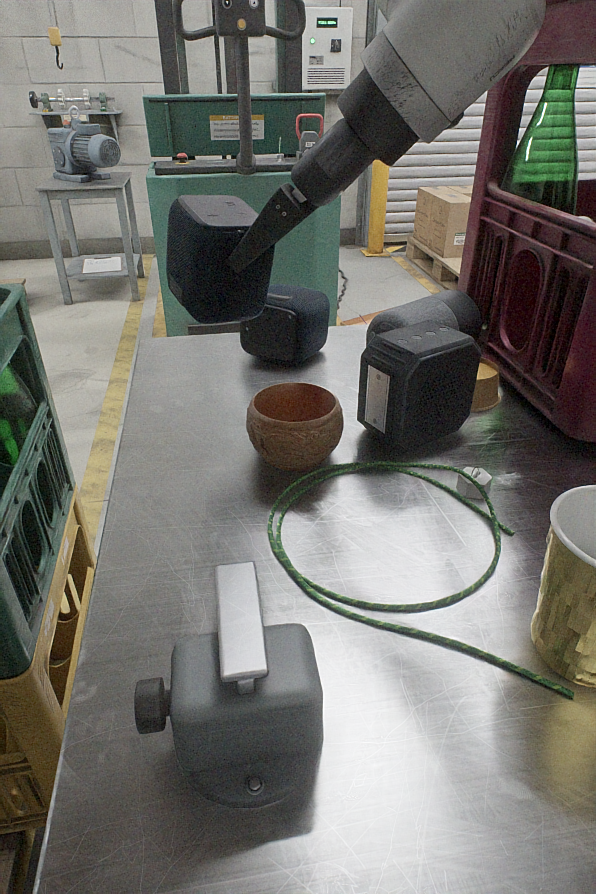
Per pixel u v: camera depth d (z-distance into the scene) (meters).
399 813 0.271
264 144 2.610
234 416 0.587
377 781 0.283
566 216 0.508
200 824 0.267
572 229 0.503
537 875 0.249
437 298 0.650
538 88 3.949
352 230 4.325
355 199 4.207
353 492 0.479
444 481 0.491
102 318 3.074
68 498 0.943
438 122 0.393
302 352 0.660
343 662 0.340
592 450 0.530
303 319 0.640
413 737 0.301
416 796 0.277
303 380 0.656
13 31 3.394
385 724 0.308
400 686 0.327
